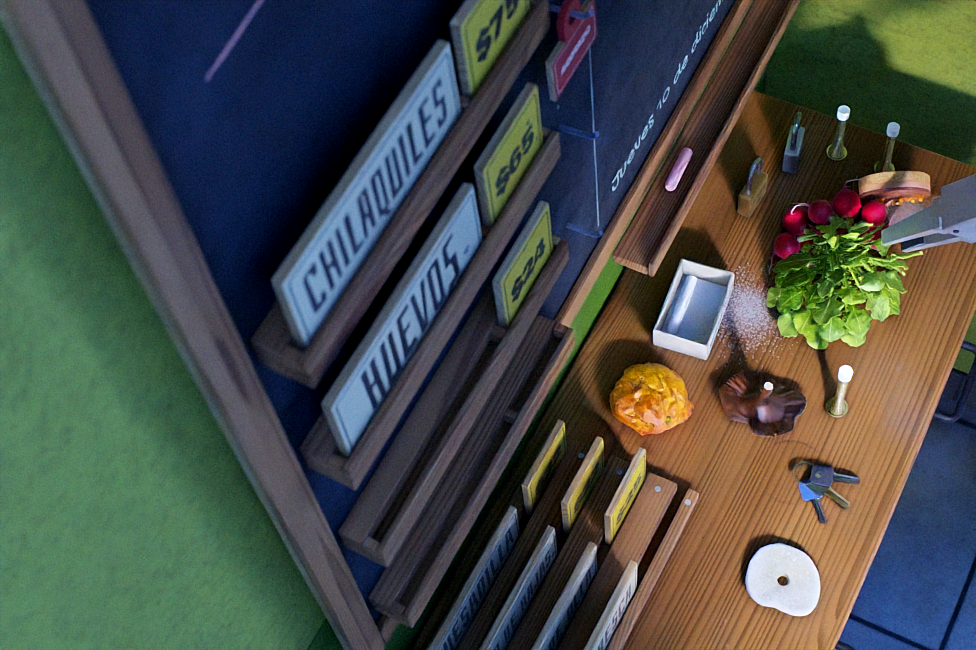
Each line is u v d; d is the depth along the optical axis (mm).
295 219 796
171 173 667
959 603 2104
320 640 1167
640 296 1565
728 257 1573
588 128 1207
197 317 721
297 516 935
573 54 1043
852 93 1846
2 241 615
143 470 802
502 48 885
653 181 1571
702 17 1407
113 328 721
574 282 1345
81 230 665
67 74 557
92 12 570
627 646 1359
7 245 619
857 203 1524
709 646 1345
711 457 1449
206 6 640
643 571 1397
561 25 1007
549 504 1435
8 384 658
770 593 1351
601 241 1363
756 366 1496
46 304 662
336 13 749
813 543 1381
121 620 845
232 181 720
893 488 1397
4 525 697
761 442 1449
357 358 873
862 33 1746
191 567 903
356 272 817
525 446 1506
